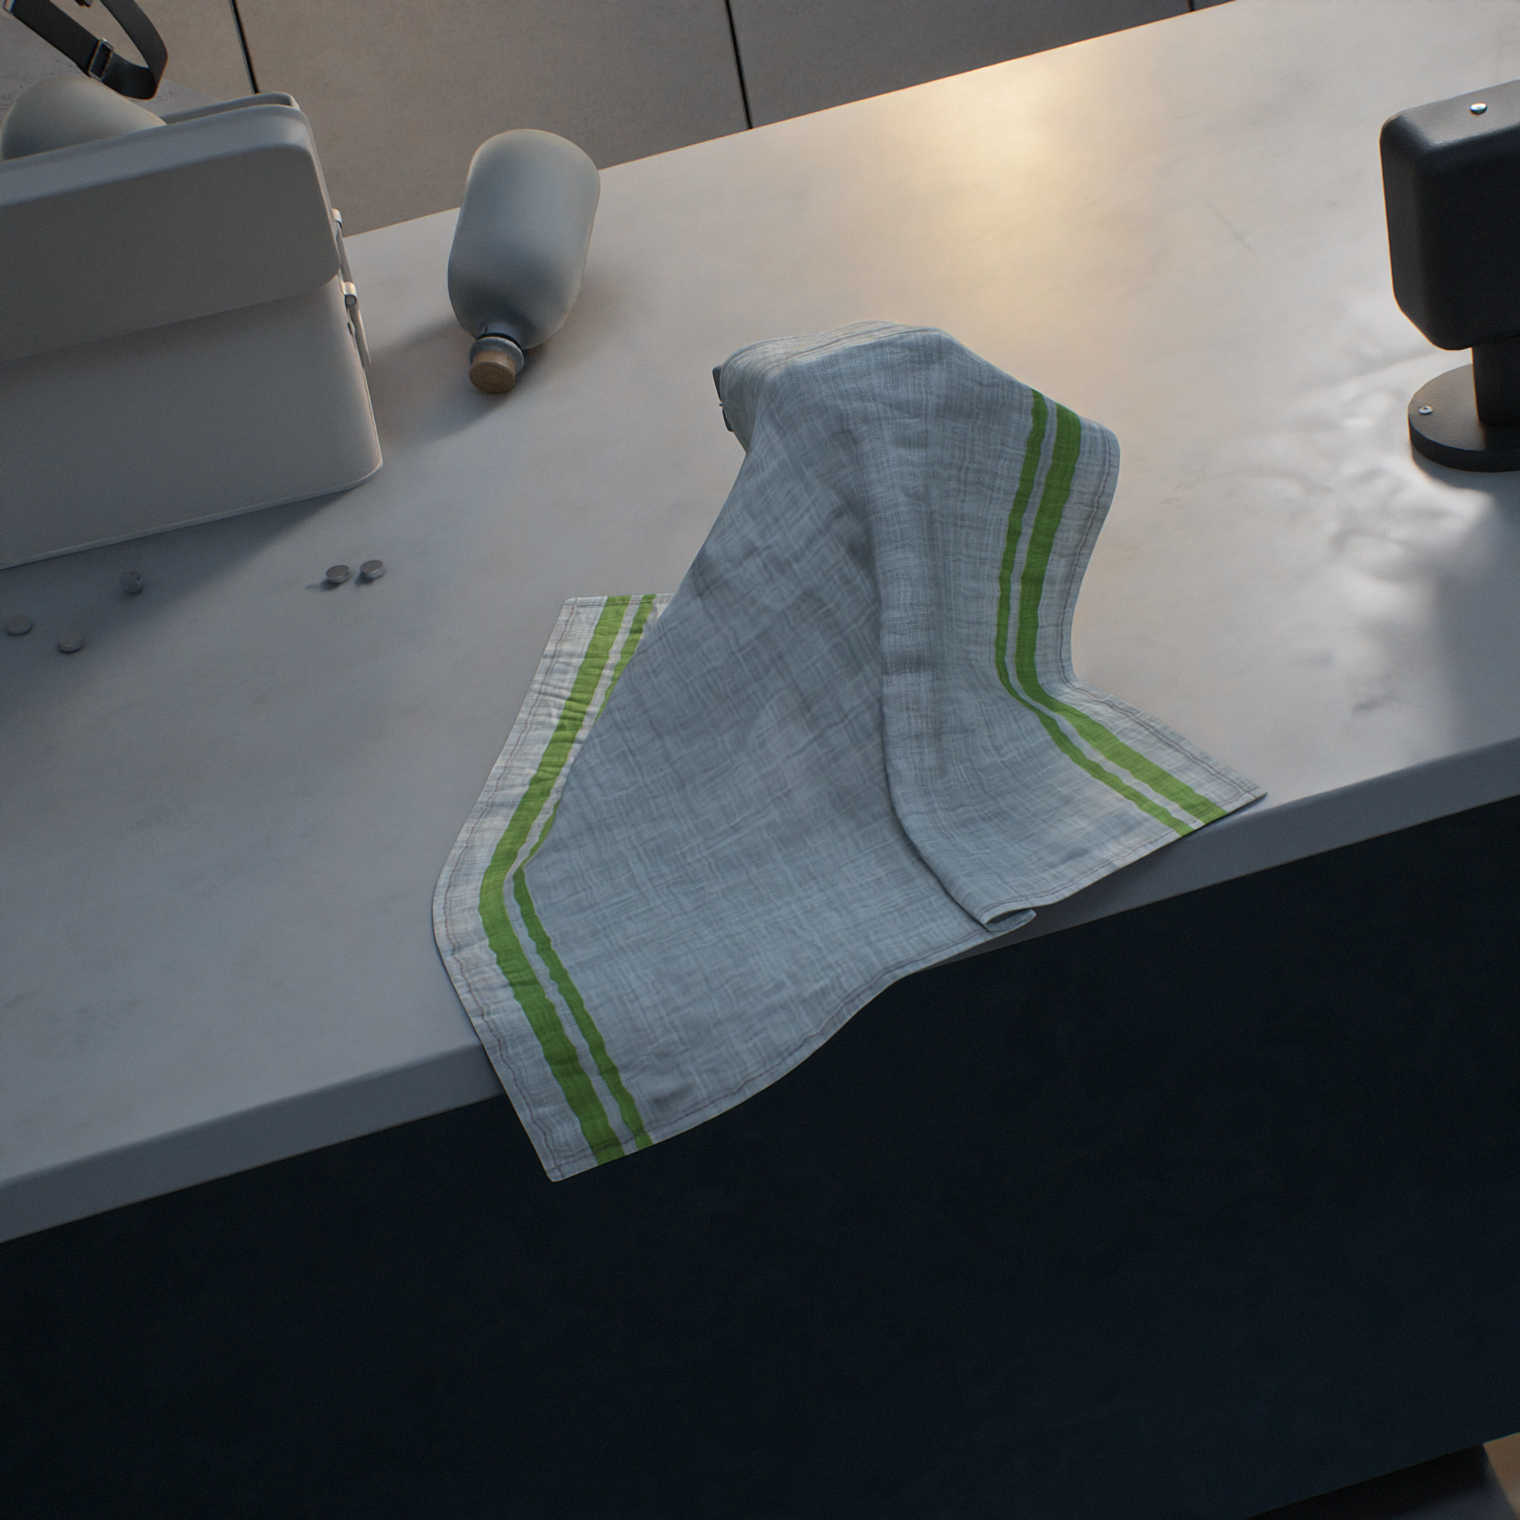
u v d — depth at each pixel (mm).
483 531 2075
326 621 2026
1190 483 1999
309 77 3422
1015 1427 2270
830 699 1809
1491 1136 2255
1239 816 1760
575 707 1919
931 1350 2228
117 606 2073
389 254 2363
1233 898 2131
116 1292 2074
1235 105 2342
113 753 1955
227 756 1936
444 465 2140
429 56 3439
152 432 2101
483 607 2012
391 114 3456
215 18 3377
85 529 2123
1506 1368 2342
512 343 2185
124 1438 2119
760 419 1799
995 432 1813
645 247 2315
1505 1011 2214
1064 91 2396
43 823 1913
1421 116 1912
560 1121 1720
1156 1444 2302
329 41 3411
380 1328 2127
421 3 3415
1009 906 1717
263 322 2081
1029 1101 2162
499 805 1860
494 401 2190
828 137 2397
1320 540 1935
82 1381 2095
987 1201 2187
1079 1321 2244
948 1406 2250
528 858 1813
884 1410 2240
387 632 2007
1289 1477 2341
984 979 2116
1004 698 1828
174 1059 1740
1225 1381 2293
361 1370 2137
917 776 1775
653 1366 2184
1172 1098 2185
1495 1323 2323
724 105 3528
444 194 3503
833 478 1798
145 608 2066
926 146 2365
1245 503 1975
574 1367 2171
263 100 2180
